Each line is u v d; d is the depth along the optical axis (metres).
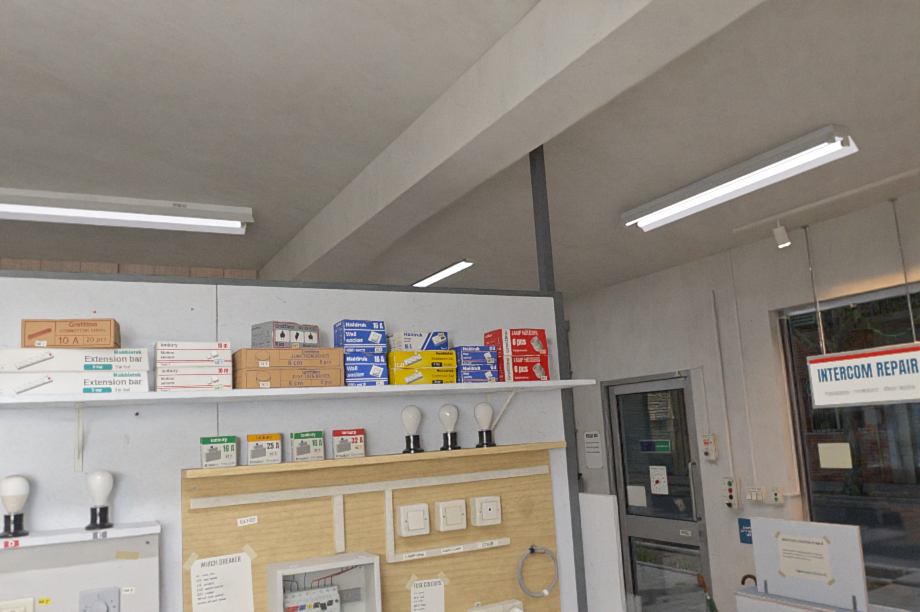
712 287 4.824
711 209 3.728
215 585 1.774
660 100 2.385
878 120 2.650
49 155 2.506
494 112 1.954
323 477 1.950
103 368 1.579
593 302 5.944
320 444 1.910
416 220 2.840
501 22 1.860
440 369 1.974
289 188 3.022
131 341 1.795
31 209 2.884
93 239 3.571
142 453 1.764
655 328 5.297
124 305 1.801
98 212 3.006
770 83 2.299
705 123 2.598
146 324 1.819
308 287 2.041
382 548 1.995
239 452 1.876
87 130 2.330
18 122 2.233
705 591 4.435
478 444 2.140
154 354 1.695
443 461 2.128
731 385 4.663
